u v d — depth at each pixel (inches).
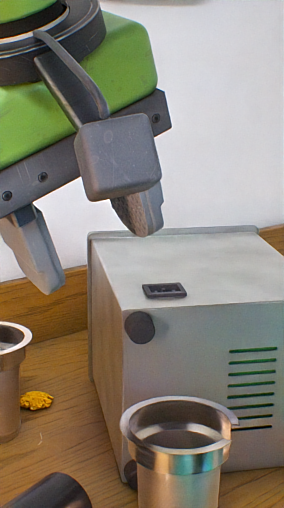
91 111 10.61
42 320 34.97
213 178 40.62
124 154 9.74
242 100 40.66
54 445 26.28
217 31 38.47
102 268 26.31
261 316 23.15
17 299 33.86
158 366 23.00
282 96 42.53
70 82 11.06
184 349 23.00
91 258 29.50
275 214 44.42
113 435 25.55
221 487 23.89
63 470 24.77
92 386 30.77
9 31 11.97
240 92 40.43
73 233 35.72
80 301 36.10
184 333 22.83
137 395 23.17
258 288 24.15
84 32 11.97
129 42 12.78
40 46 11.60
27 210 13.31
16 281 33.75
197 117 38.93
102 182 9.67
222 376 23.54
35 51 11.60
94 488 23.79
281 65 41.92
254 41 40.23
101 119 10.49
